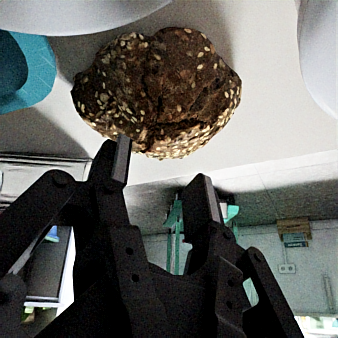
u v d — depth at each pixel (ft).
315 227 9.548
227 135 0.856
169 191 7.756
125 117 0.604
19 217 0.274
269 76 0.636
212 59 0.547
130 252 0.304
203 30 0.538
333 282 8.740
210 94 0.573
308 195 7.653
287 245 9.623
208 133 0.642
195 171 1.085
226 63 0.607
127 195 8.148
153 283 0.312
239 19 0.515
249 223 10.263
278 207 8.604
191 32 0.516
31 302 6.927
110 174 0.411
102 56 0.554
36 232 0.273
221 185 7.259
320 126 0.797
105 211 0.338
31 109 0.776
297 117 0.765
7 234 0.257
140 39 0.522
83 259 0.342
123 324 0.246
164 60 0.529
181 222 7.865
